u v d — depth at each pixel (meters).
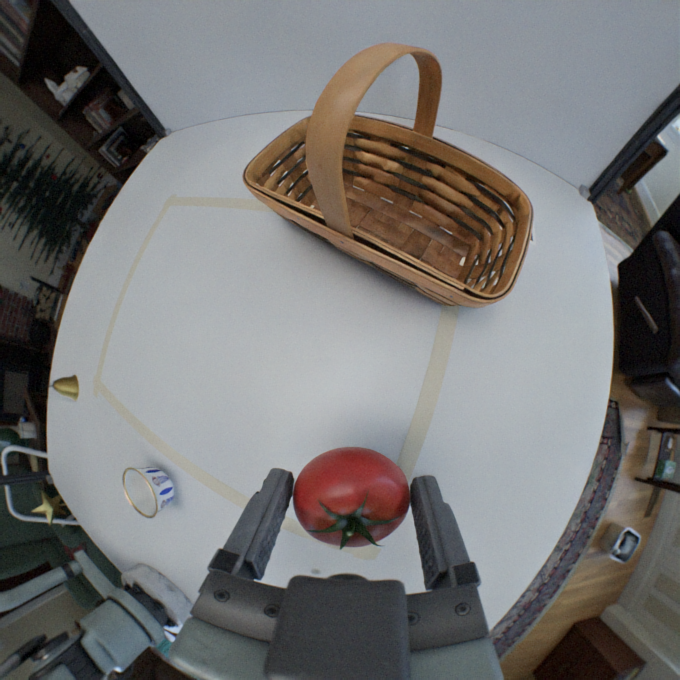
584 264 0.213
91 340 0.298
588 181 0.204
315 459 0.109
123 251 0.326
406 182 0.237
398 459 0.207
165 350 0.266
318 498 0.090
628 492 0.499
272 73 0.258
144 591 0.145
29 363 1.005
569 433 0.177
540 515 0.159
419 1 0.084
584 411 0.178
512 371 0.207
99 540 0.213
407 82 0.231
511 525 0.166
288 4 0.114
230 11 0.115
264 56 0.218
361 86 0.071
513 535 0.161
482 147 0.273
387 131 0.193
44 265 1.327
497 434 0.197
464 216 0.224
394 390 0.222
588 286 0.206
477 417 0.204
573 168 0.208
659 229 0.369
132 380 0.266
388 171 0.240
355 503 0.087
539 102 0.148
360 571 0.181
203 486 0.224
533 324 0.213
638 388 0.561
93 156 0.841
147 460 0.239
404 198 0.253
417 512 0.088
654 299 0.435
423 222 0.252
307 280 0.257
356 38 0.170
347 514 0.089
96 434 0.259
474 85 0.186
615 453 0.627
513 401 0.201
